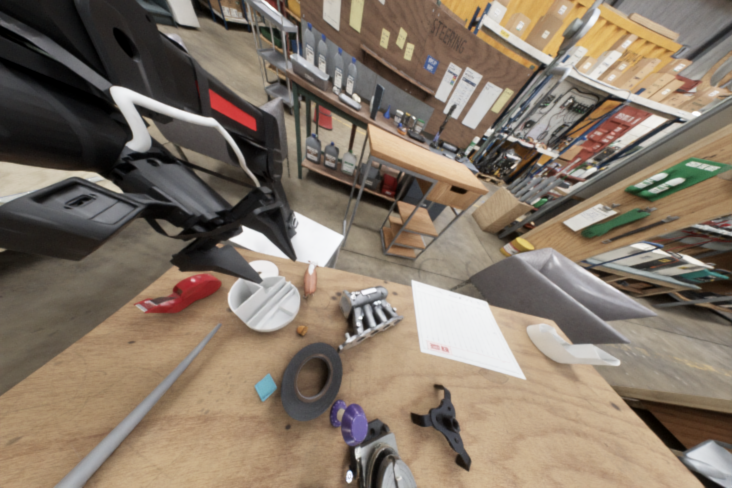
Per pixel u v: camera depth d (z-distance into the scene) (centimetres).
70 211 12.7
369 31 175.0
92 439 31.0
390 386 45.8
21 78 13.7
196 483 30.8
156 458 31.1
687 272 291.0
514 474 45.8
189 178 19.0
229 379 37.1
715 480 115.5
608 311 150.0
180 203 18.3
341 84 184.3
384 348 50.9
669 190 207.9
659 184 213.4
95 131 15.4
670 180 205.7
